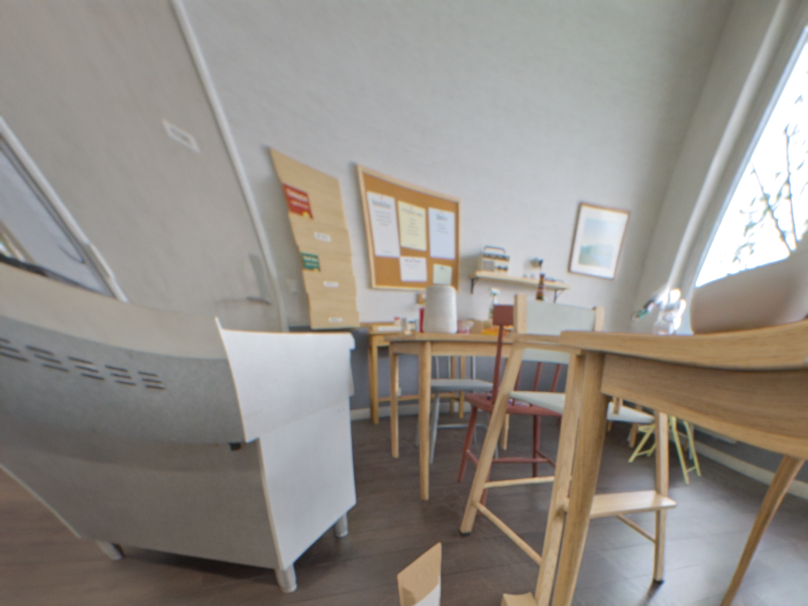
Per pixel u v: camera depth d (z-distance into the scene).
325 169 2.261
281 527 1.036
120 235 2.181
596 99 2.572
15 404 0.888
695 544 1.576
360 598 1.169
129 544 1.202
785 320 0.407
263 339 0.767
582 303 3.212
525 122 2.476
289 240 2.342
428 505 1.711
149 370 0.748
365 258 2.508
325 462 1.193
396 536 1.478
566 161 2.635
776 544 1.673
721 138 2.662
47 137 2.050
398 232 2.483
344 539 1.453
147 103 2.056
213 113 2.098
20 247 1.908
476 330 1.666
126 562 1.301
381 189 2.357
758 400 0.319
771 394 0.308
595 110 2.590
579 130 2.596
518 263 2.849
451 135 2.375
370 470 2.088
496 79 2.364
